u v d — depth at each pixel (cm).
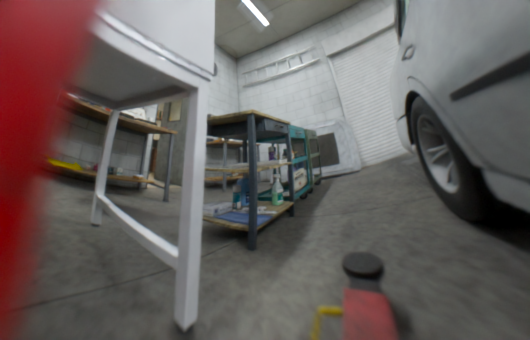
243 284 22.1
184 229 29.7
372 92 233.4
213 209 78.2
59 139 139.0
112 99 99.4
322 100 303.9
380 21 268.4
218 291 19.7
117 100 99.5
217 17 407.9
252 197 66.7
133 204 106.8
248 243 48.1
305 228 56.5
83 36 9.1
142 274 24.4
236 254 42.0
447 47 24.2
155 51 52.1
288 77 389.1
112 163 170.8
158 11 59.3
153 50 51.8
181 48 59.9
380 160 155.0
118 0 48.2
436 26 29.2
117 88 81.4
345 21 349.8
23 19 6.2
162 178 265.2
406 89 63.3
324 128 264.7
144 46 50.5
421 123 49.1
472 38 14.3
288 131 131.4
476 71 13.4
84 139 162.2
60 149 133.5
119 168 161.9
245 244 51.1
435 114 33.7
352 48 308.3
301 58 390.7
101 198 59.5
